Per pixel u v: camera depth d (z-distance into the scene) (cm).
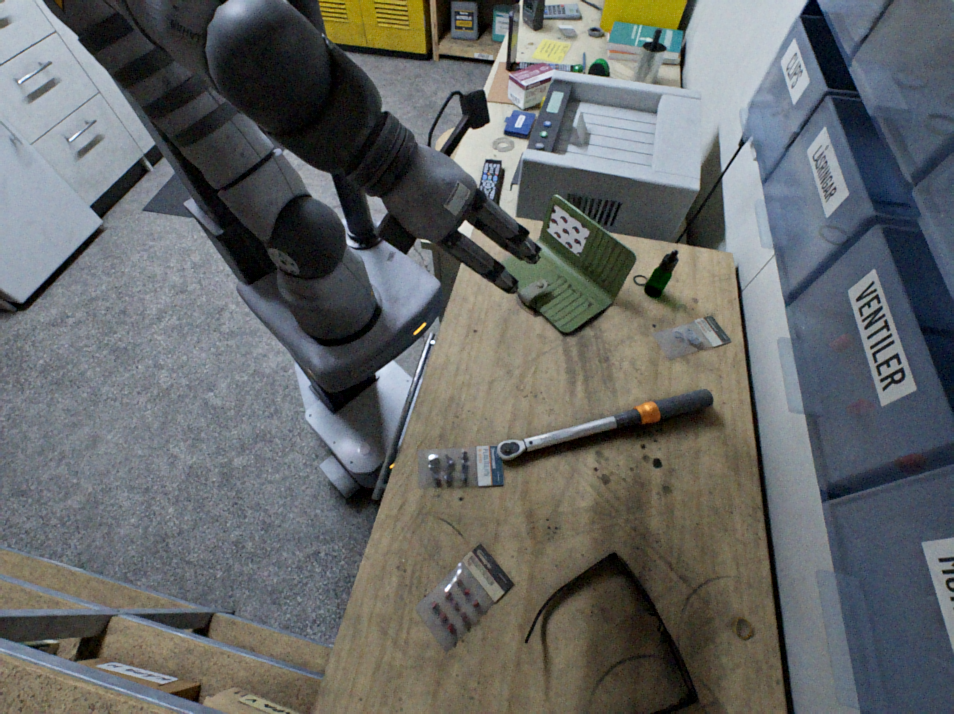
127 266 195.4
